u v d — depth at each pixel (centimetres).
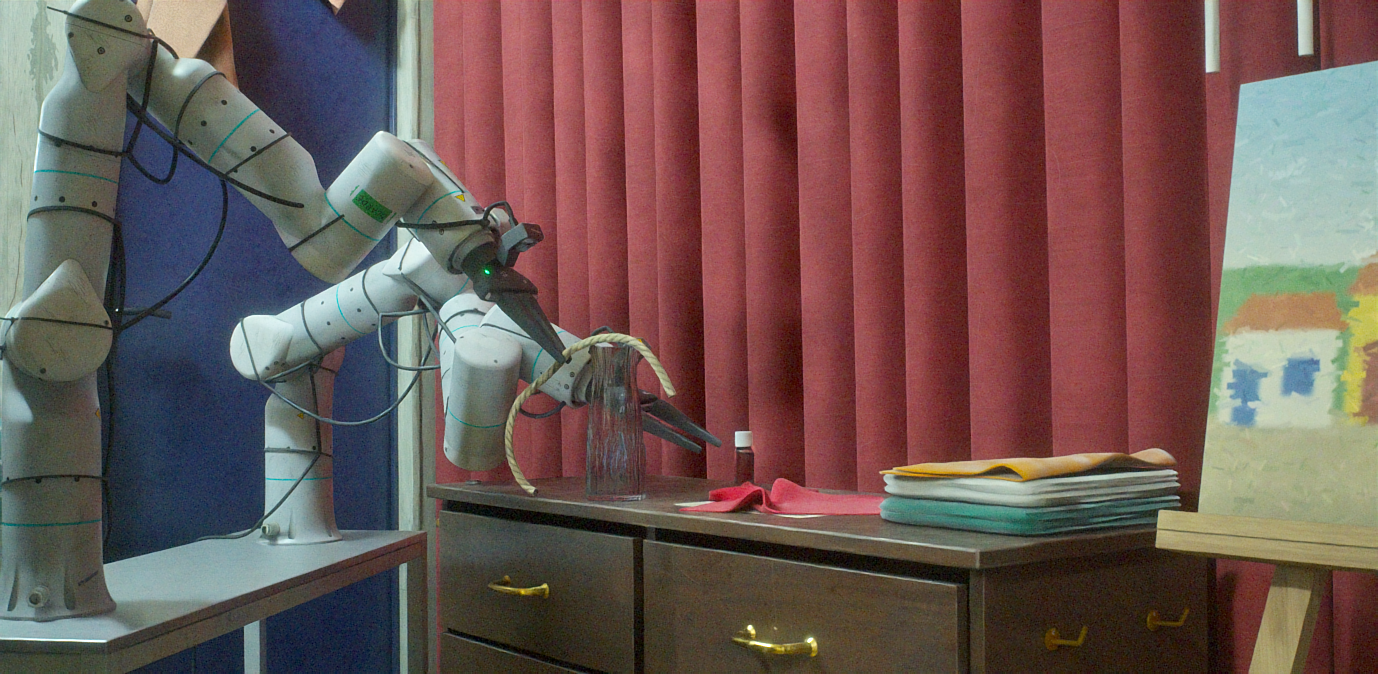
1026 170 196.2
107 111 183.8
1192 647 157.9
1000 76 195.9
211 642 301.4
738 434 207.2
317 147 317.1
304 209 195.4
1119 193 184.6
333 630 318.2
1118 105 184.6
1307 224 119.1
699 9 246.8
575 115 278.7
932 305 204.9
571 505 189.4
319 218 196.0
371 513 324.1
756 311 234.0
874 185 213.5
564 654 191.9
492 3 306.3
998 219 196.3
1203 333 175.5
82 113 181.8
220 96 192.4
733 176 242.8
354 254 198.4
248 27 307.7
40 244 180.6
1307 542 109.5
